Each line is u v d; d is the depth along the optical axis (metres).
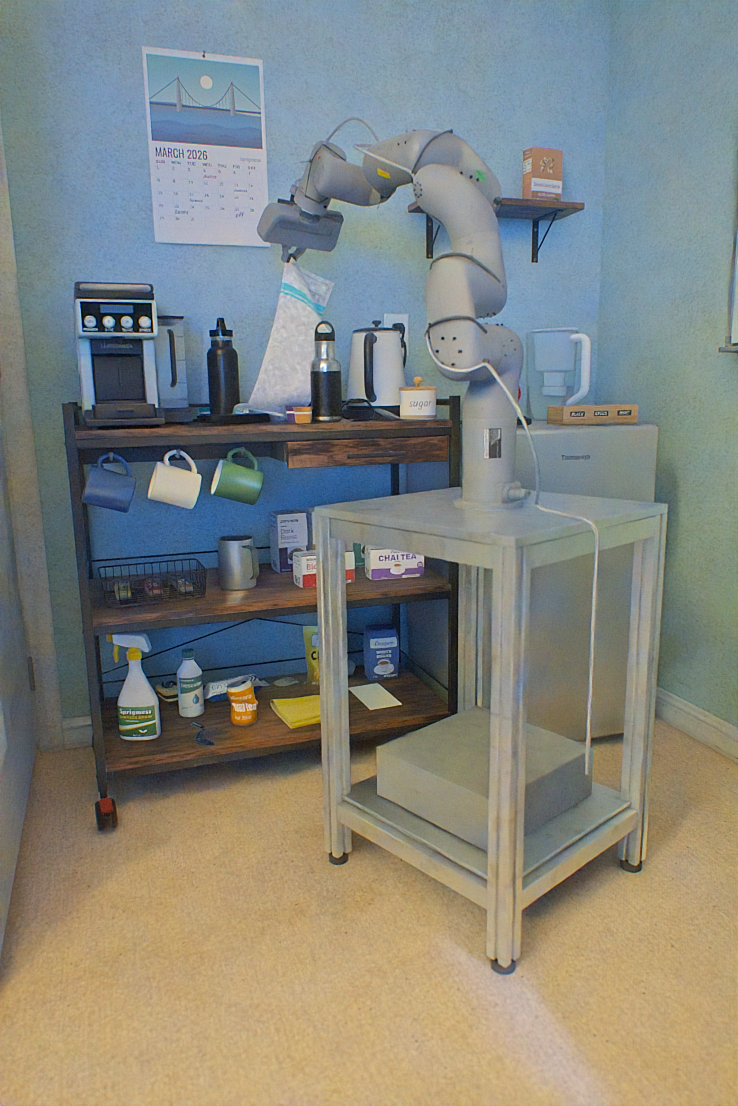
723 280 1.909
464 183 1.309
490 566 1.161
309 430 1.718
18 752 1.742
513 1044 1.140
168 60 1.895
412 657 2.332
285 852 1.626
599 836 1.416
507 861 1.223
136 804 1.827
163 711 2.006
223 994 1.244
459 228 1.326
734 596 1.958
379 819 1.484
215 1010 1.212
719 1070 1.090
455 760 1.472
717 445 1.972
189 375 2.051
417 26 2.064
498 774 1.214
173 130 1.926
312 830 1.706
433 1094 1.061
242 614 1.749
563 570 1.906
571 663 1.965
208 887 1.515
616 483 1.906
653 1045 1.134
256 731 1.878
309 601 1.794
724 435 1.947
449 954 1.324
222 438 1.662
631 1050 1.126
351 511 1.382
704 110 1.923
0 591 1.700
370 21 2.025
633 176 2.189
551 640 1.933
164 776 1.959
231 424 1.783
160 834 1.701
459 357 1.279
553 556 1.191
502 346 1.315
